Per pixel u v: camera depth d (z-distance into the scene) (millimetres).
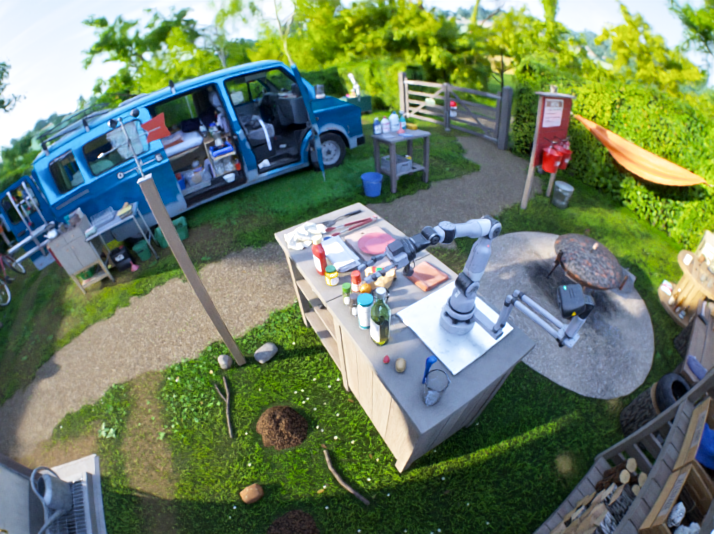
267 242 3340
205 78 3049
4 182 5706
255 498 1426
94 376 2295
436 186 3754
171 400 2004
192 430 1839
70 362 2469
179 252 1452
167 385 2140
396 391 968
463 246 2760
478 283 933
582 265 1656
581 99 2676
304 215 3649
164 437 1813
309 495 1449
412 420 883
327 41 9147
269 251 3203
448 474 1372
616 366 1474
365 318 1133
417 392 949
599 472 997
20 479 1221
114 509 1400
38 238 3127
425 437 1023
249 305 2647
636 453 813
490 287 2313
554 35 5007
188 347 2398
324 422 1773
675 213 2031
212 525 1353
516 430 1449
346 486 1438
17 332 3064
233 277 2981
